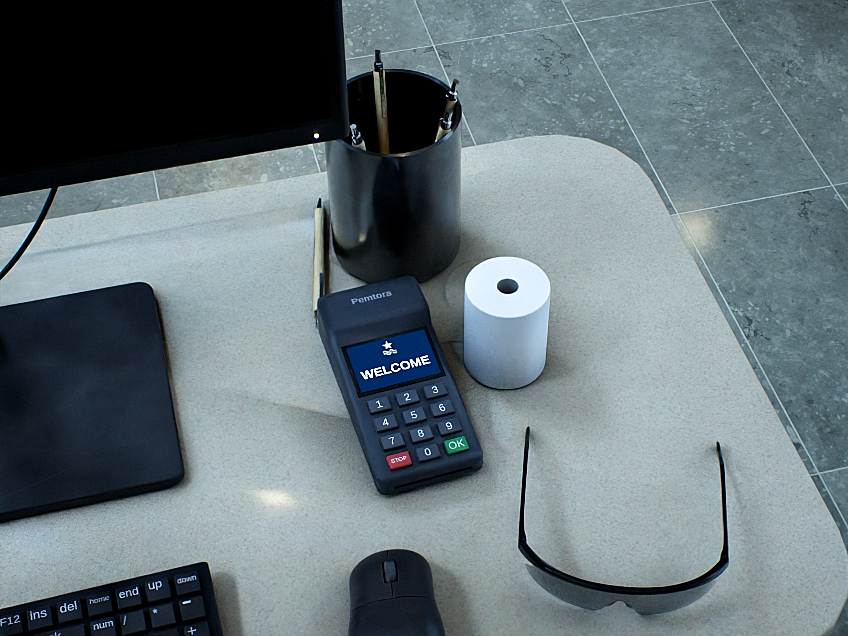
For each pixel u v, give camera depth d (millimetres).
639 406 1080
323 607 966
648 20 3054
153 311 1136
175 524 1013
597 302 1153
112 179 2733
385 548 998
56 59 839
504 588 975
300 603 969
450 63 2962
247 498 1028
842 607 965
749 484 1031
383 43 3011
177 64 862
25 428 1058
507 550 995
